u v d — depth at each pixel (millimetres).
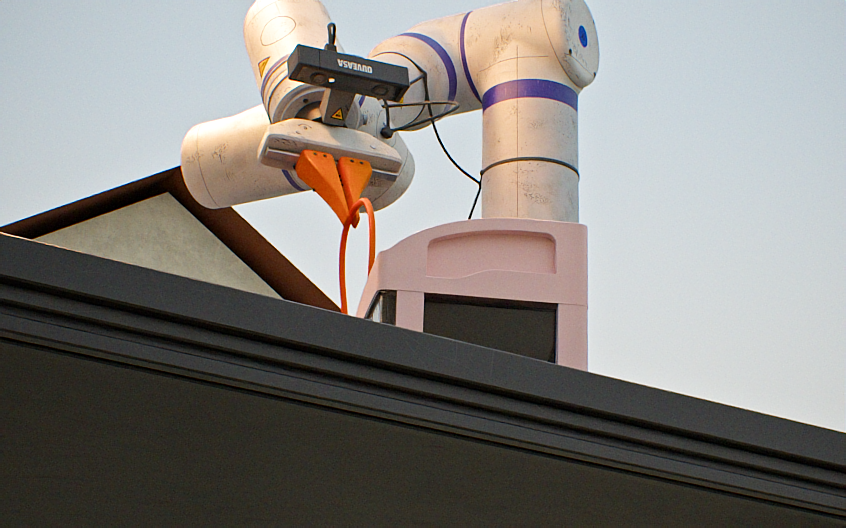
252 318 1554
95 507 1995
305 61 2145
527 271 1789
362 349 1595
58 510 2009
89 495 1958
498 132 2817
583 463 1710
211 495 1947
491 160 2815
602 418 1707
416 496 1931
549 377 1678
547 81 2827
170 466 1866
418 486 1901
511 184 2781
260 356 1560
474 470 1851
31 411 1734
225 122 2448
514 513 1974
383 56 2803
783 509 1812
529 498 1927
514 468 1842
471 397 1646
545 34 2828
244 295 1556
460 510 1970
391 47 2852
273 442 1793
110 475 1897
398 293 1755
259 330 1554
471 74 2884
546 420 1678
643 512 1958
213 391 1567
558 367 1686
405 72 2197
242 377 1546
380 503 1955
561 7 2834
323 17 2333
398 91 2194
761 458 1780
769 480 1779
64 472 1892
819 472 1809
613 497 1916
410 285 1759
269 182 2417
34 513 2021
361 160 2187
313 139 2171
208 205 2474
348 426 1747
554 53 2828
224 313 1543
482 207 2819
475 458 1819
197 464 1858
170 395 1687
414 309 1752
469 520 2000
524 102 2814
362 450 1807
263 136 2168
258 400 1583
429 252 1782
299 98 2219
